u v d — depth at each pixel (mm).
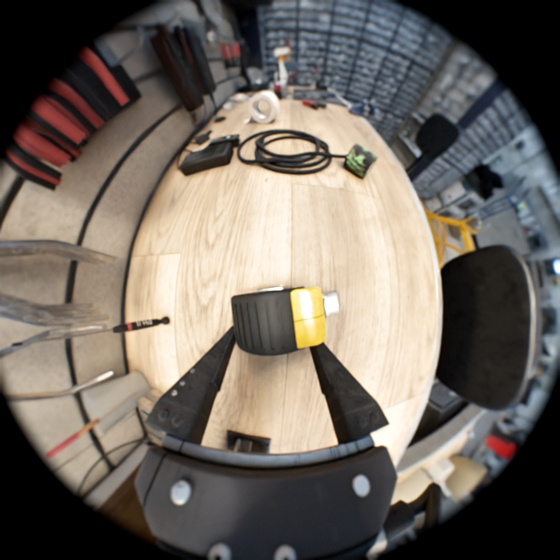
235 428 119
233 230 167
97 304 100
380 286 148
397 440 90
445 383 127
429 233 158
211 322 149
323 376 61
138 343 145
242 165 191
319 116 235
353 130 218
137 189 151
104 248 111
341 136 208
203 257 163
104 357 93
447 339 172
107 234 113
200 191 185
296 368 136
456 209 682
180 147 218
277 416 123
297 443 110
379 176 181
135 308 155
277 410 125
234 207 174
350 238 160
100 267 107
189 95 115
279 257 159
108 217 108
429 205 997
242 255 161
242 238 165
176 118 156
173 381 134
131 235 164
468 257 135
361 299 146
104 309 111
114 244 130
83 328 58
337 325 143
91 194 69
